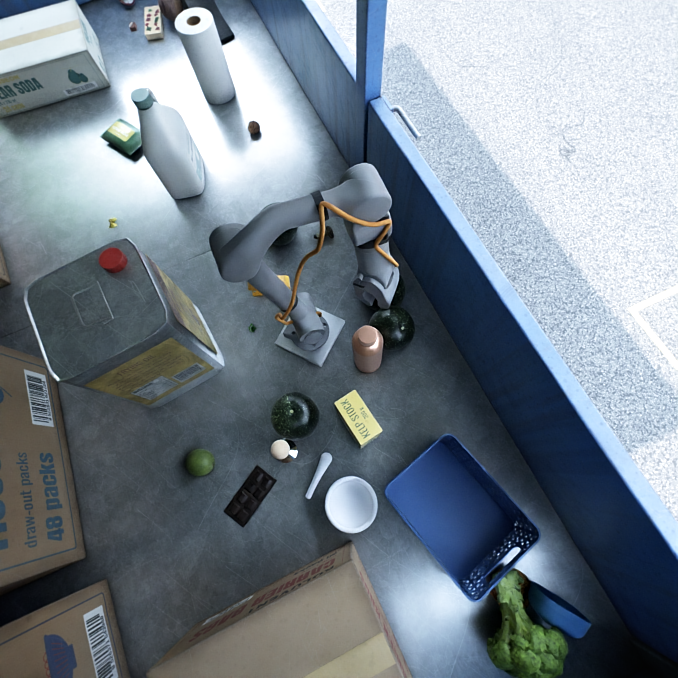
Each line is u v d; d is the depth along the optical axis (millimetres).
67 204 1224
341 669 641
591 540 778
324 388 996
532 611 822
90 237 1180
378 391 986
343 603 670
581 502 750
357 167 570
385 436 950
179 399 1004
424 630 820
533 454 855
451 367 997
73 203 1224
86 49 1261
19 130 1334
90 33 1377
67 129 1326
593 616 815
